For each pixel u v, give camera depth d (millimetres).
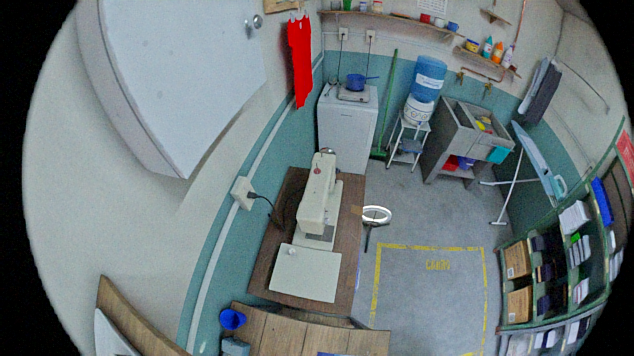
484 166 1552
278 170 962
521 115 1373
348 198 975
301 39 728
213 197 468
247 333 473
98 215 133
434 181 1971
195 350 295
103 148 142
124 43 74
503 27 789
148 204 250
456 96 1532
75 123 76
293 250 700
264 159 778
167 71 151
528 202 1305
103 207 145
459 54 1194
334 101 1429
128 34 73
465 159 1671
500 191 1852
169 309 260
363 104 1406
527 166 1374
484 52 1001
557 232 722
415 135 1974
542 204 1076
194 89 208
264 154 771
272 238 836
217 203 488
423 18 956
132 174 210
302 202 646
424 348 934
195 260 388
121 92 106
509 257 1141
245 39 286
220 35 218
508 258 1150
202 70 211
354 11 1064
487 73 1218
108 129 146
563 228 556
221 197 506
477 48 989
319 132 1619
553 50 582
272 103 759
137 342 73
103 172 146
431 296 1222
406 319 1125
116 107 123
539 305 527
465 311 1075
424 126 1608
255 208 745
